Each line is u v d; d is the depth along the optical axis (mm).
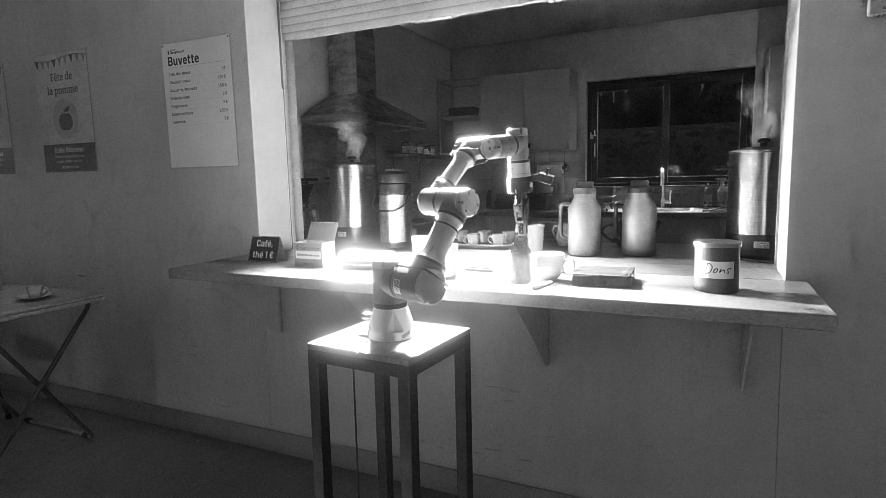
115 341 2972
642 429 1864
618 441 1902
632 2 4383
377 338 1441
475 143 1574
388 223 2549
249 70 2391
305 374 2451
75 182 2956
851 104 1528
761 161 1976
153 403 2901
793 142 1592
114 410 3022
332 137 4025
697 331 1756
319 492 1481
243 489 2263
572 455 1977
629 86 5223
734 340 1715
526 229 1671
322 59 3931
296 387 2481
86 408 3127
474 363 2097
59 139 2962
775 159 1960
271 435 2561
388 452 1723
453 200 1430
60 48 2878
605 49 5182
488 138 1514
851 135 1535
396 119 3909
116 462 2513
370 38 4025
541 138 5180
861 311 1572
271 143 2521
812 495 1677
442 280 1374
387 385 1704
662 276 1738
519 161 1590
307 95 3797
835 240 1578
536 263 1691
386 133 4714
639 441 1872
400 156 4759
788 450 1689
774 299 1399
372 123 3812
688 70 4915
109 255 2911
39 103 2995
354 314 2303
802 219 1605
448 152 5590
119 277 2898
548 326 1944
